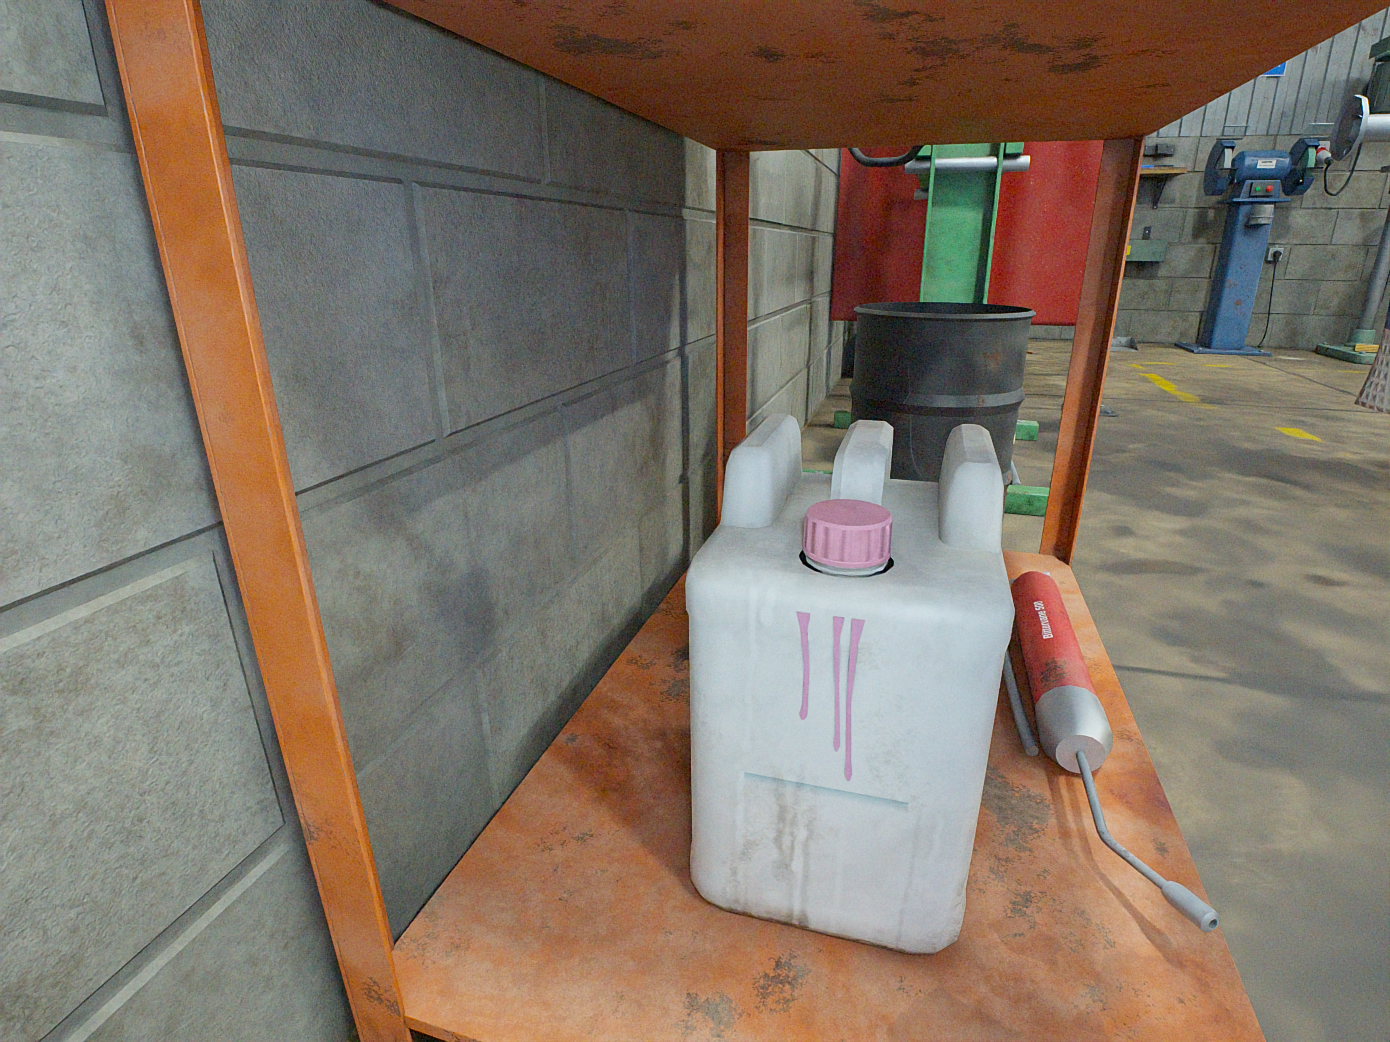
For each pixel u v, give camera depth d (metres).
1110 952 0.467
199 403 0.311
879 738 0.416
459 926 0.491
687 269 1.096
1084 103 0.683
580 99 0.727
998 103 0.689
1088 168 2.362
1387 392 0.438
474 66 0.557
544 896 0.514
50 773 0.316
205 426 0.315
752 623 0.412
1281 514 1.578
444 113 0.530
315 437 0.446
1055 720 0.629
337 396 0.460
